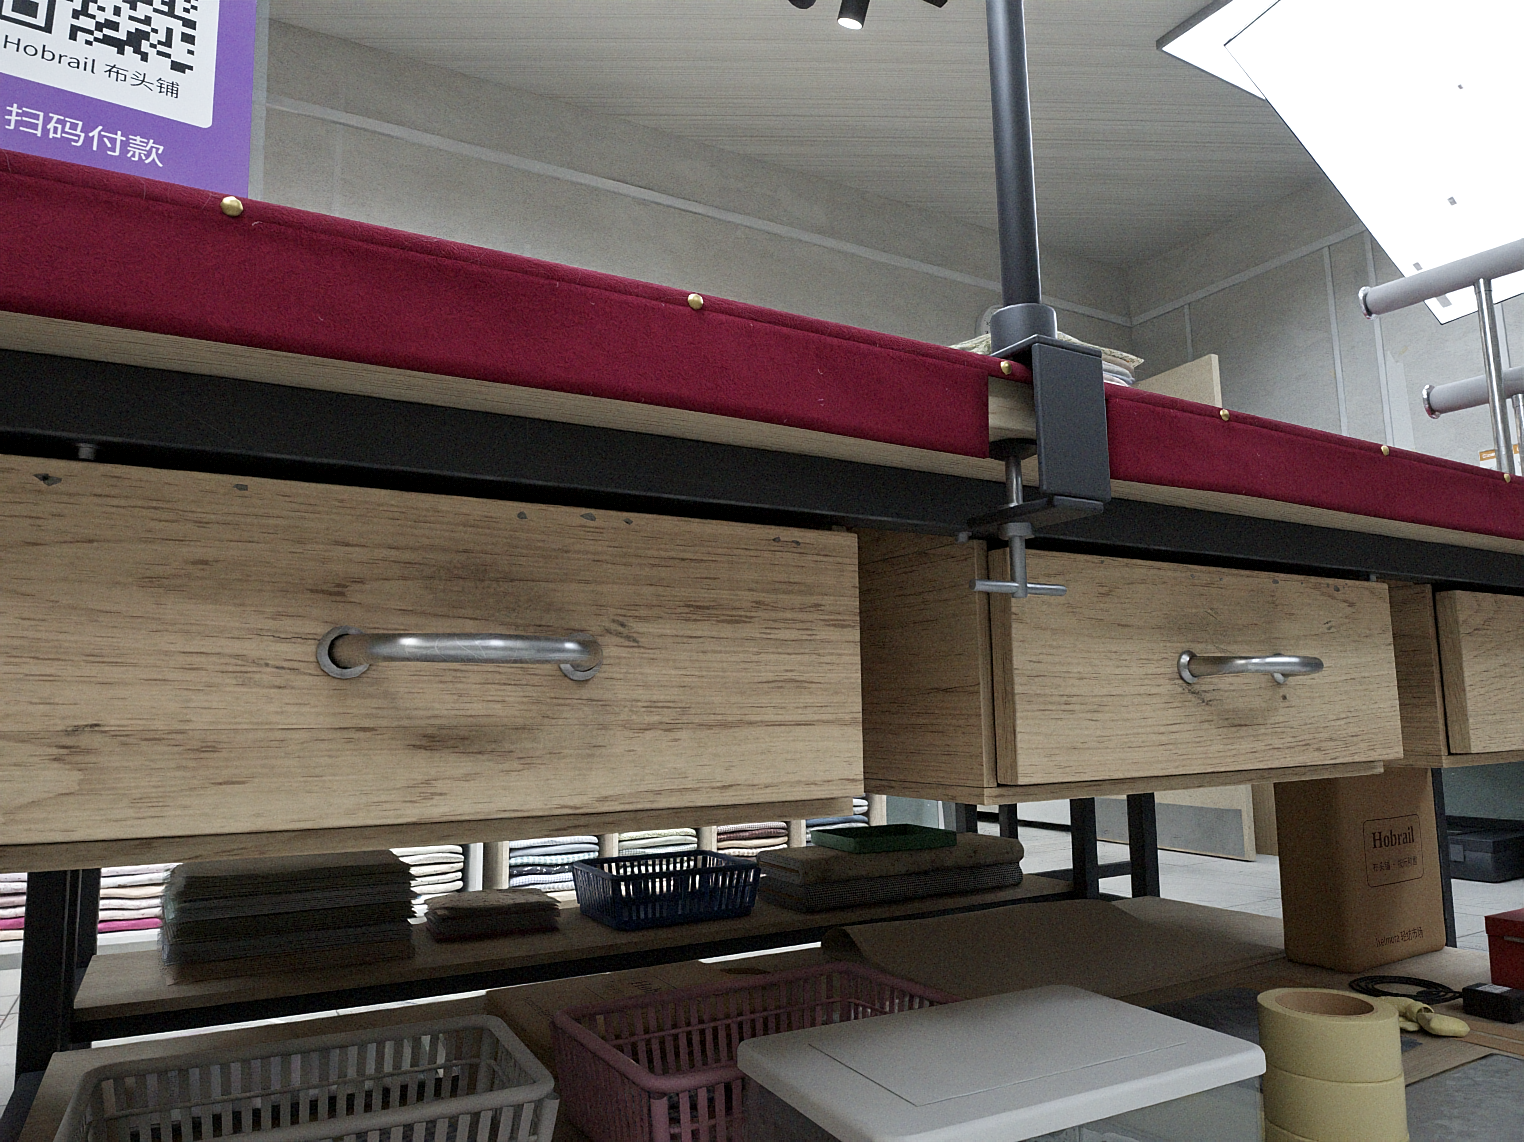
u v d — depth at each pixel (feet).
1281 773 2.304
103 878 8.262
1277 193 14.740
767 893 6.714
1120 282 17.235
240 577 1.230
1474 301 6.149
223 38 1.210
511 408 1.406
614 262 12.445
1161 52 11.522
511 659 1.240
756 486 1.621
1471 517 2.184
